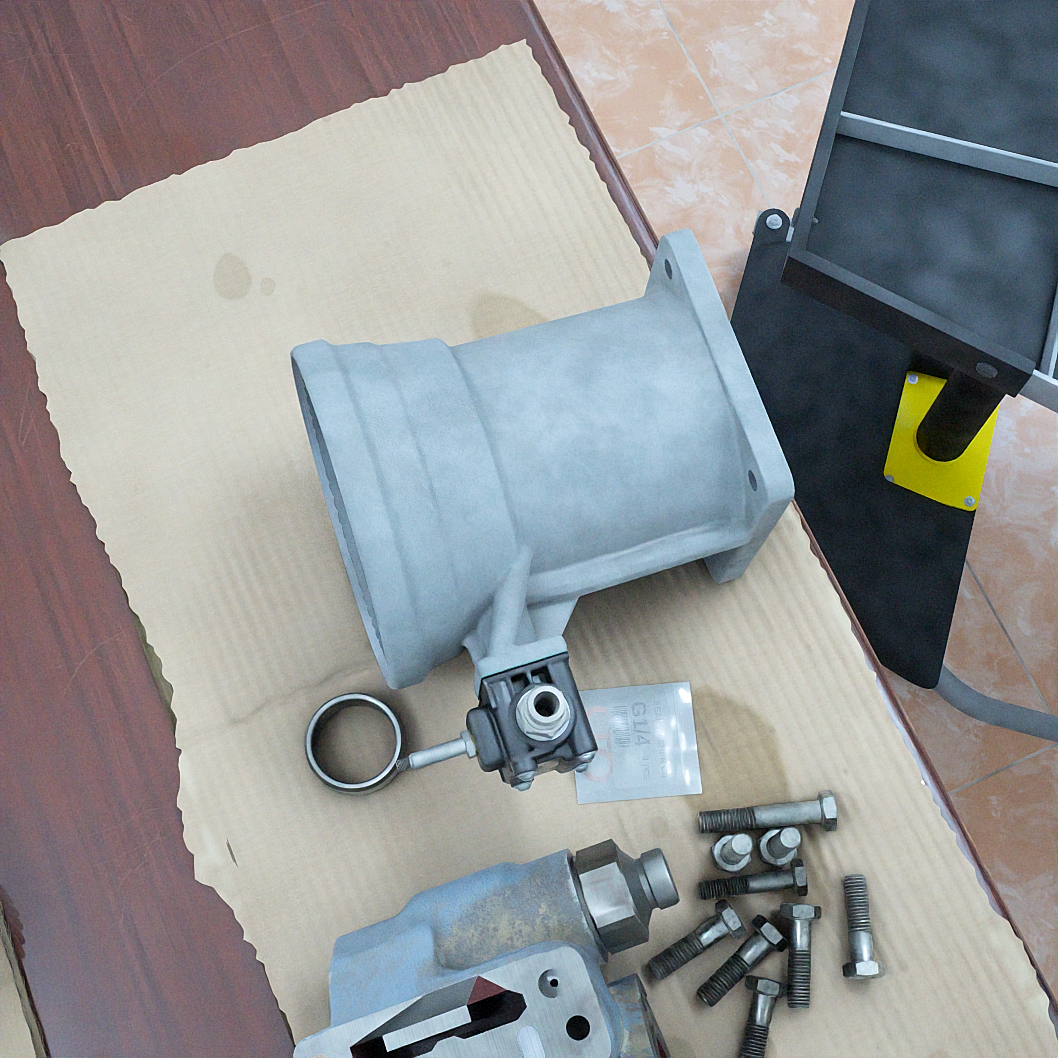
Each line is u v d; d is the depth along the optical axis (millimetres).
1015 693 1641
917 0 1047
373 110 993
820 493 1547
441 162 982
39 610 904
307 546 909
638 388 775
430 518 740
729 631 892
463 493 747
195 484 921
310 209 973
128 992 842
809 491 1548
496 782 868
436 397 759
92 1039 835
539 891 769
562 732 748
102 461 926
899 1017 829
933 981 835
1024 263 989
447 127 990
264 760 873
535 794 866
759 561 904
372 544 729
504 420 764
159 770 876
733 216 1807
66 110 1001
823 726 876
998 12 1043
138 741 881
